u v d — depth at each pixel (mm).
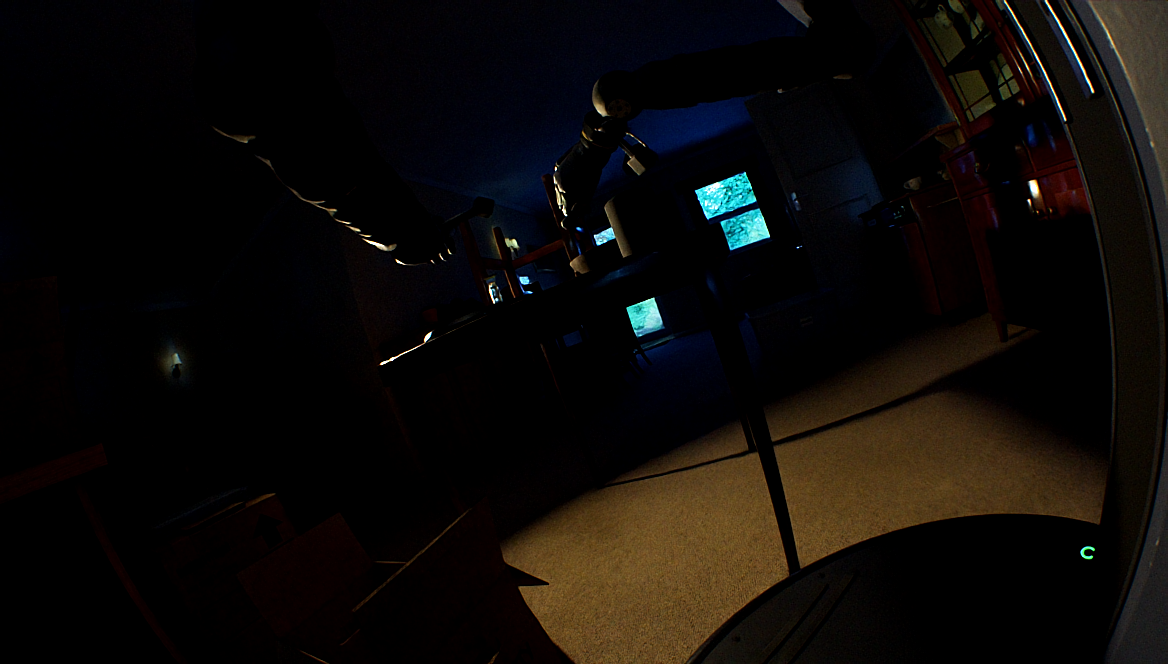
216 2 97
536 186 4713
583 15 1989
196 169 1541
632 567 908
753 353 2857
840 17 324
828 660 247
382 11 1368
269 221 2537
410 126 2478
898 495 731
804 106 2652
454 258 3521
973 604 211
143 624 457
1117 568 55
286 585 525
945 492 647
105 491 513
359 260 2419
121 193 1178
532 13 1835
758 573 716
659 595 766
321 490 2164
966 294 1465
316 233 2365
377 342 2402
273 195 2330
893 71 1772
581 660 629
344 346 2419
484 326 705
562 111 3151
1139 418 56
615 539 1074
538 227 5667
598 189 5692
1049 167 602
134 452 650
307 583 566
